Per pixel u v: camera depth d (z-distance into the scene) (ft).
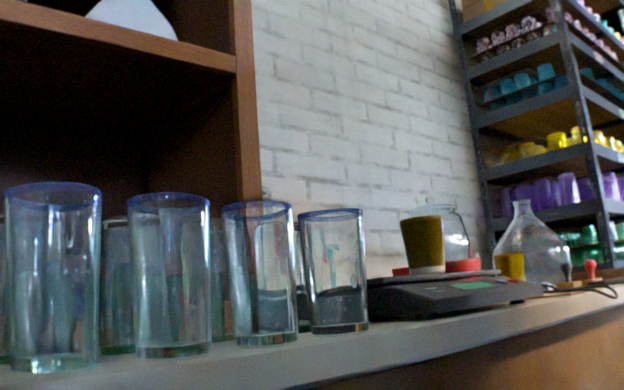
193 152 3.559
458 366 2.256
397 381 1.978
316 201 5.669
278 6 5.918
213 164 3.336
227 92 3.275
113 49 2.615
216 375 1.342
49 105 3.353
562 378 3.053
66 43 2.604
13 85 2.996
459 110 8.143
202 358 1.409
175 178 3.741
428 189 7.091
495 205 8.250
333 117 6.135
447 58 8.243
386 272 6.160
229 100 3.248
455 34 8.182
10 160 3.441
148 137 4.042
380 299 2.442
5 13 2.217
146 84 3.210
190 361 1.346
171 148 3.832
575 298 2.933
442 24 8.411
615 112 7.591
